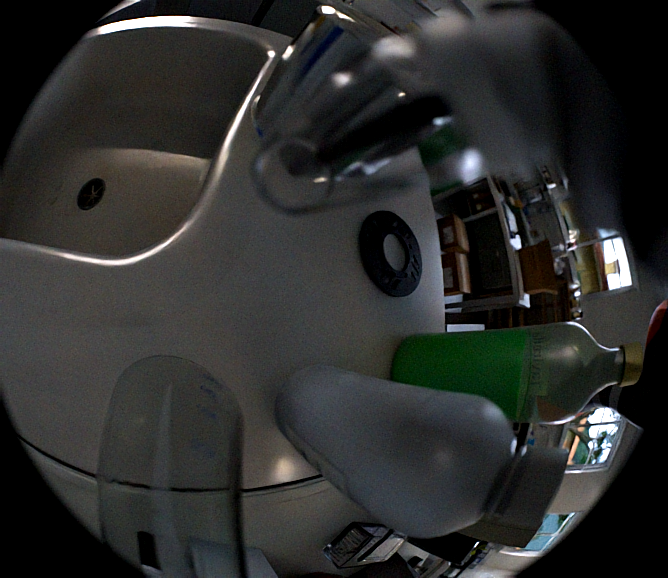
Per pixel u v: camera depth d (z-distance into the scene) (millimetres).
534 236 1997
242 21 692
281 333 163
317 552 119
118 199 234
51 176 126
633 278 707
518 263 998
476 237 2534
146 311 111
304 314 177
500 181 2315
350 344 196
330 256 200
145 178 263
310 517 134
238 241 156
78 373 70
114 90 168
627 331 723
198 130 323
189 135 312
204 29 142
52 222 144
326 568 111
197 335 130
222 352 137
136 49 107
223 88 288
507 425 54
